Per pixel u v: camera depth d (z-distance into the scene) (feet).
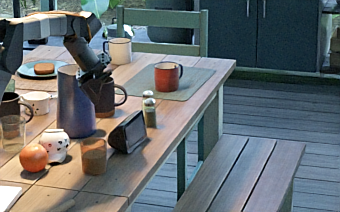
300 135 14.827
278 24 16.466
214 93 9.972
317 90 16.913
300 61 16.553
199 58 10.996
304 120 15.493
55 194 7.501
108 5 25.002
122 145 8.213
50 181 7.748
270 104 16.273
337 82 17.316
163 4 17.584
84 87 8.087
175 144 8.632
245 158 10.390
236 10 16.657
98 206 7.267
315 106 16.100
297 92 16.842
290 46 16.525
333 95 16.621
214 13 16.825
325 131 14.952
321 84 17.232
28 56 11.291
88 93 8.121
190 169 13.690
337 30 17.383
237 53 16.929
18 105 8.736
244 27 16.713
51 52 11.425
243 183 9.752
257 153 10.516
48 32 7.578
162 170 13.689
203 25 11.947
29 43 18.717
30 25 7.379
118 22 12.310
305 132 14.944
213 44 17.036
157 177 13.458
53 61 10.857
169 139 8.569
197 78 10.228
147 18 12.205
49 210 7.223
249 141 10.870
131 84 10.098
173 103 9.508
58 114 8.684
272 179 9.821
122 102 9.169
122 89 9.114
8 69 7.164
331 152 14.110
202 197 9.462
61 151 8.121
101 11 23.260
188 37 17.188
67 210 7.214
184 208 9.233
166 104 9.486
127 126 8.240
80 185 7.654
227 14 16.743
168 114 9.204
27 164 7.821
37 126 8.994
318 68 16.551
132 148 8.310
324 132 14.931
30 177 7.837
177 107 9.390
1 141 8.644
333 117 15.555
